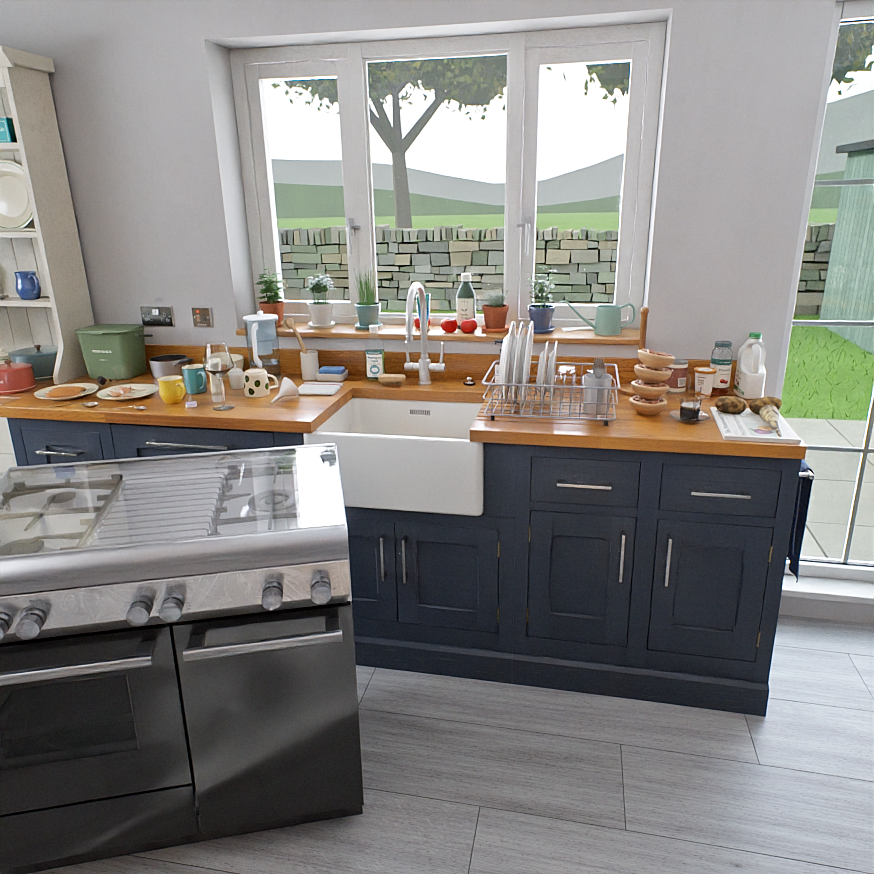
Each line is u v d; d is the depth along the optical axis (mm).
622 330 2711
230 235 2792
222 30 2534
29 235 2704
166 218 2796
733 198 2369
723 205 2382
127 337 2770
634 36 2440
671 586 2207
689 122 2327
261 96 2775
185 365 2619
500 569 2311
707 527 2124
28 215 2822
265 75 2737
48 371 2861
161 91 2645
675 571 2189
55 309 2768
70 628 1531
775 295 2436
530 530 2245
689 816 1909
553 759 2098
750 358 2417
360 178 2772
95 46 2644
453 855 1806
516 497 2219
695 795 1973
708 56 2260
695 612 2228
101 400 2533
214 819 1752
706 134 2328
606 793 1981
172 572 1537
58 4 2624
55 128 2729
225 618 1610
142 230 2833
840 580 2800
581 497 2175
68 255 2818
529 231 2712
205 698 1644
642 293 2692
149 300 2923
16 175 2815
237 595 1579
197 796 1723
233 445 2369
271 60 2704
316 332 2796
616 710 2290
